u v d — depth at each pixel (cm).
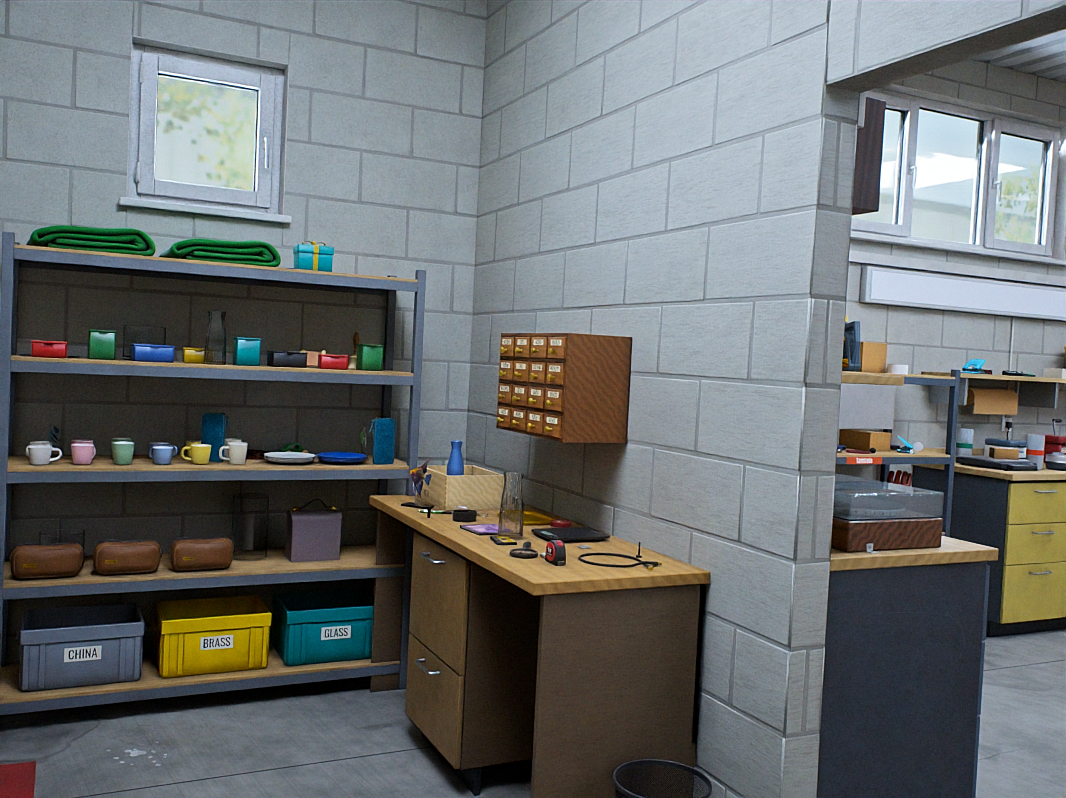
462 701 298.6
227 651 367.9
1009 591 515.6
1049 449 590.6
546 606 252.5
